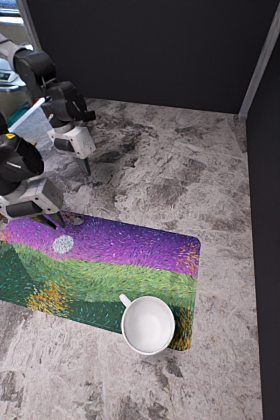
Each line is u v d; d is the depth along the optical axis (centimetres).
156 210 67.1
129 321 45.9
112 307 50.1
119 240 60.6
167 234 61.5
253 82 85.4
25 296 51.8
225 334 46.8
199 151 83.9
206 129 92.7
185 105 101.8
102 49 91.7
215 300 51.0
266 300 45.8
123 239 60.8
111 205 68.5
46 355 44.9
